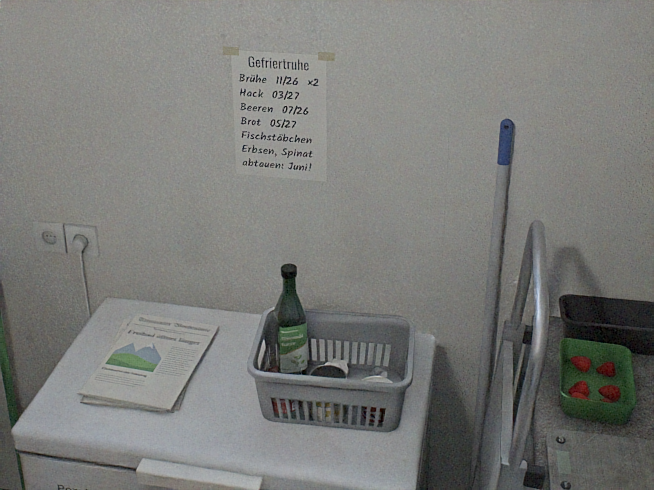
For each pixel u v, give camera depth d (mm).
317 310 1957
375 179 2058
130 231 2263
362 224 2111
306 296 2224
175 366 1969
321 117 2025
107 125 2158
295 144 2065
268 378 1767
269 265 2212
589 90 1870
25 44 2121
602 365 1892
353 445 1774
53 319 2432
